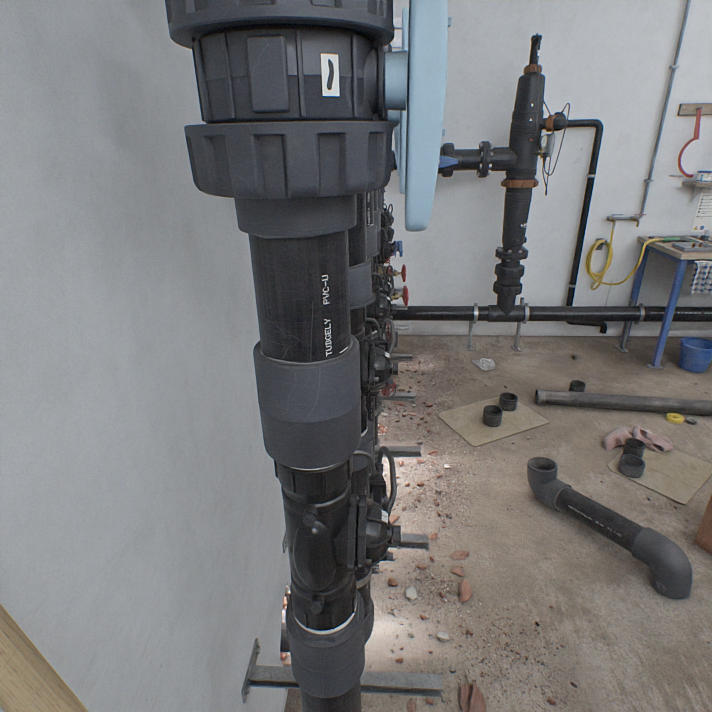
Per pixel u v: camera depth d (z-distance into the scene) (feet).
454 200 11.783
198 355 2.499
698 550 6.368
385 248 6.983
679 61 10.301
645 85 10.524
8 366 1.253
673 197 11.441
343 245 1.702
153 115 2.004
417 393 10.344
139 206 1.899
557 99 10.741
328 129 1.331
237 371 3.144
